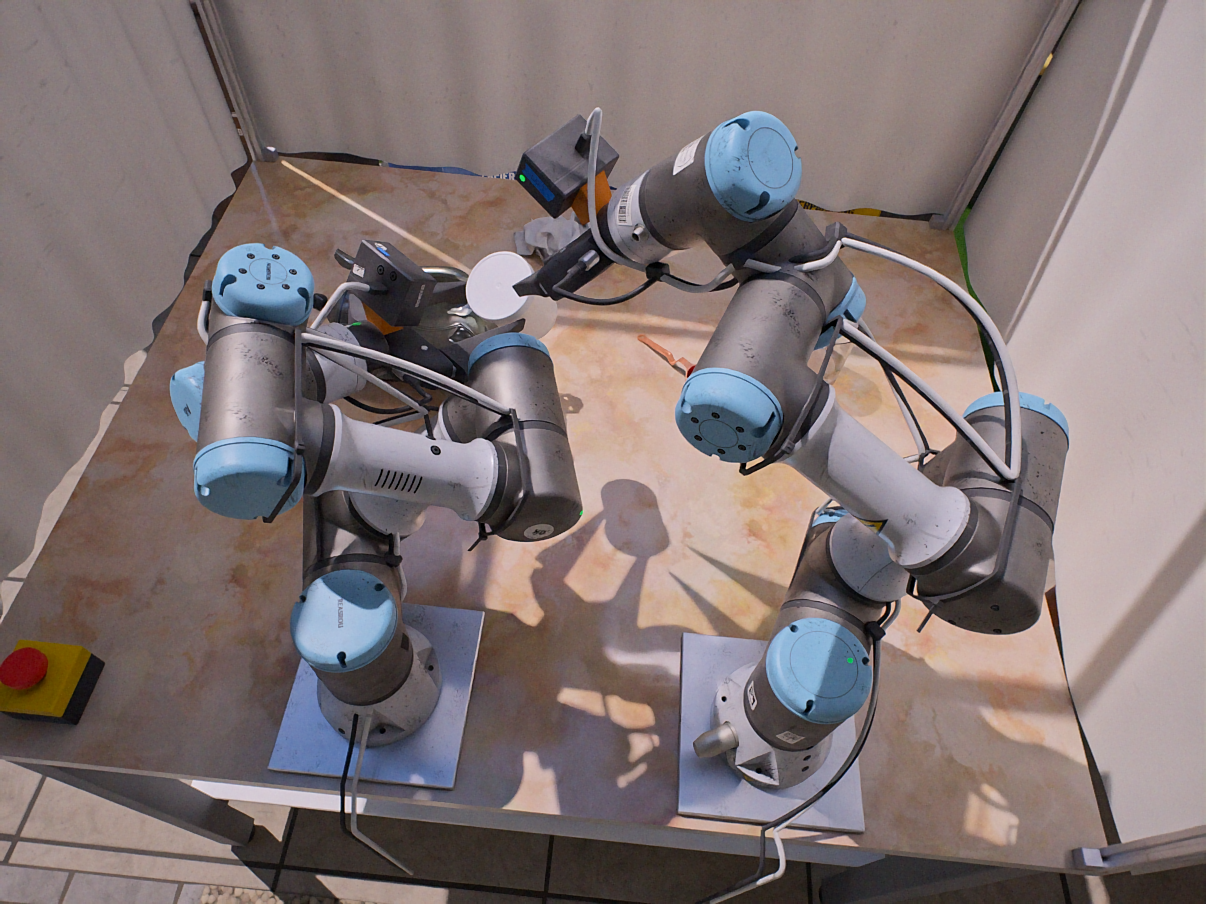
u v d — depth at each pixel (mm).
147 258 1084
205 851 1488
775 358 464
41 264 899
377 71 1223
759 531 992
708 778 812
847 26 1113
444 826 1533
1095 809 825
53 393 936
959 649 917
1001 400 573
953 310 1232
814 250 511
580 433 1062
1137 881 1543
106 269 999
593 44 1162
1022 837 806
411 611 897
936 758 846
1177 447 796
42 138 885
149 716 828
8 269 850
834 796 809
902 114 1212
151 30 1053
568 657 887
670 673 883
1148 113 881
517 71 1216
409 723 801
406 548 953
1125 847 752
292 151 1362
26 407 898
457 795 800
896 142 1255
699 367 472
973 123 1218
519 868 1499
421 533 965
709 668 878
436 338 941
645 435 1066
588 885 1490
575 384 1109
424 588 925
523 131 1303
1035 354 1068
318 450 493
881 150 1263
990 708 880
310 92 1277
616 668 883
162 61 1087
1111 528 879
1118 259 917
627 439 1061
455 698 845
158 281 1116
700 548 974
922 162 1271
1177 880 1548
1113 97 958
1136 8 918
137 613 890
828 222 1336
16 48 824
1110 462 900
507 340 661
